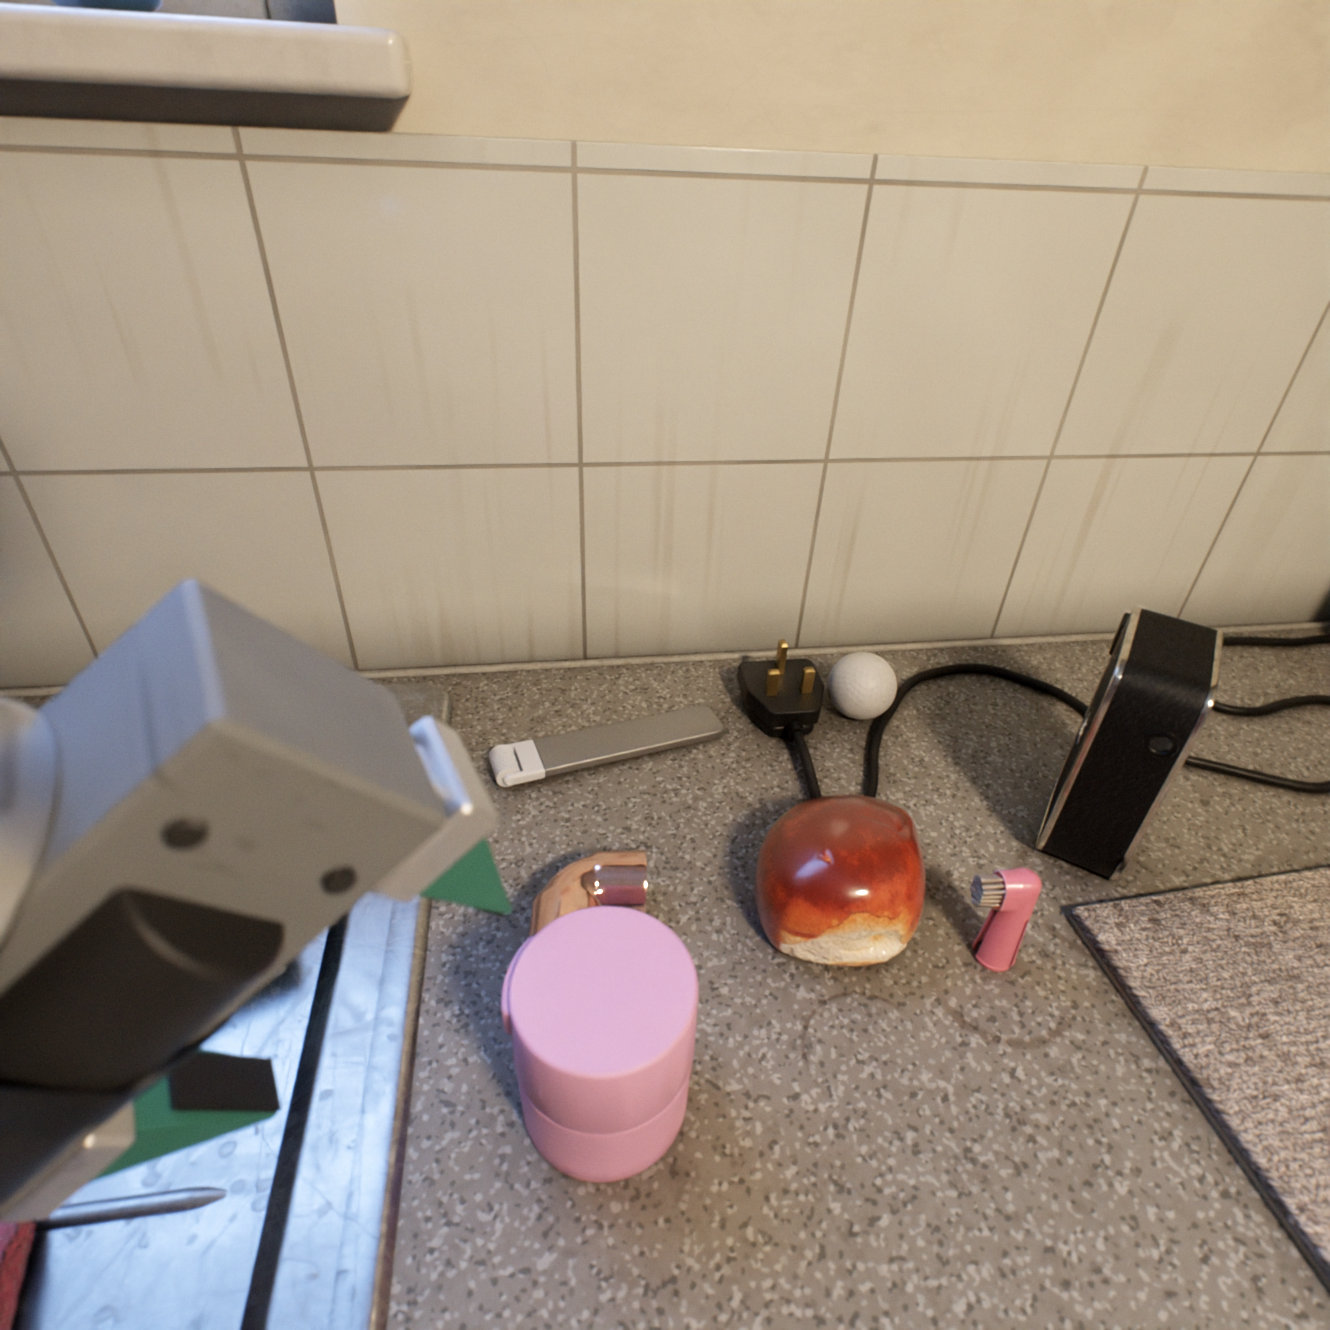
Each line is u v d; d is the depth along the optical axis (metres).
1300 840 0.453
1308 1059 0.339
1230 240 0.462
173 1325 0.261
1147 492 0.553
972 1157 0.310
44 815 0.125
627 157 0.393
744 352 0.456
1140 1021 0.359
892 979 0.370
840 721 0.518
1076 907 0.397
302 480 0.459
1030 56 0.401
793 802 0.458
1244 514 0.577
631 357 0.448
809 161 0.406
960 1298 0.274
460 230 0.400
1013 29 0.393
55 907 0.124
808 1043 0.344
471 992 0.355
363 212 0.389
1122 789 0.384
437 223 0.396
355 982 0.353
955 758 0.495
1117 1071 0.341
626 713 0.514
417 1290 0.268
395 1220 0.283
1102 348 0.488
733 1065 0.335
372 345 0.424
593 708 0.516
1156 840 0.448
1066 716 0.533
